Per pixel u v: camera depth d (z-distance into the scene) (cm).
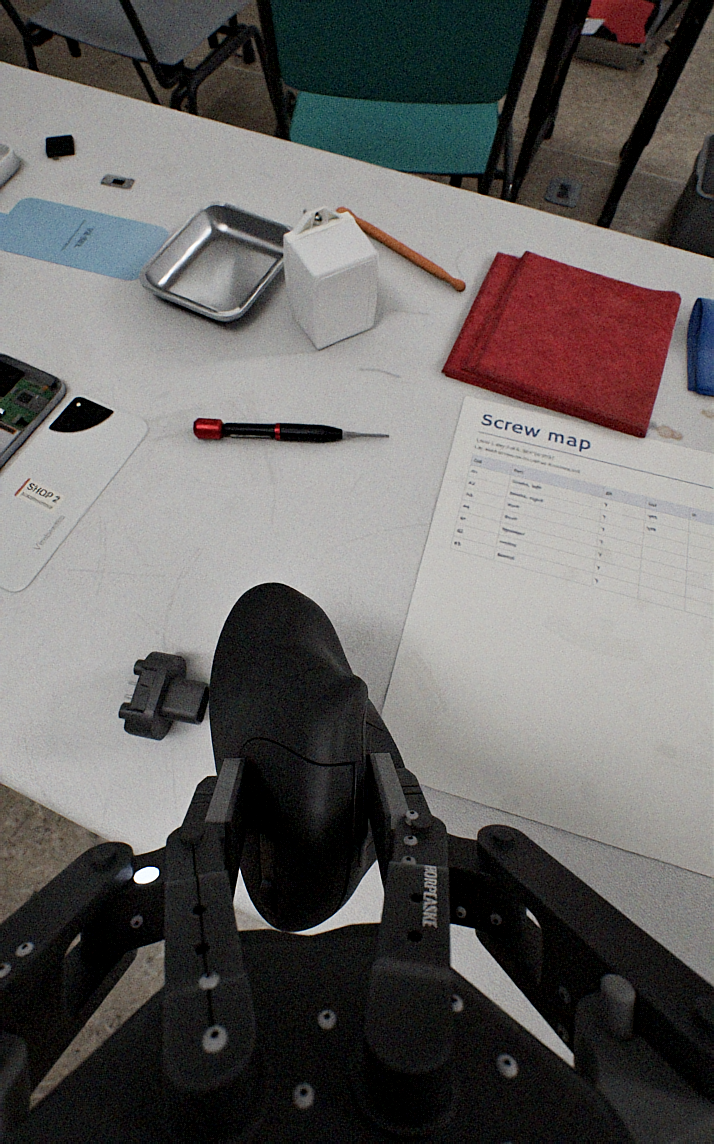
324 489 37.6
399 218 48.7
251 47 188.0
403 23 68.8
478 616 33.9
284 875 14.7
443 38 70.1
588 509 36.9
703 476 38.0
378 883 28.2
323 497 37.3
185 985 8.0
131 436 39.1
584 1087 7.2
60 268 46.1
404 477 38.0
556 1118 6.8
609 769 30.4
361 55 73.4
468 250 47.1
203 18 116.2
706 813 29.5
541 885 10.8
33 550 35.5
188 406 40.4
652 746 30.8
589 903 10.3
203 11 117.6
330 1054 7.6
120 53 112.0
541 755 30.6
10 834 95.0
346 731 15.4
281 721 16.3
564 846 28.9
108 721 31.4
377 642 33.3
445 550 35.7
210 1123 6.5
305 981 8.8
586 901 10.4
